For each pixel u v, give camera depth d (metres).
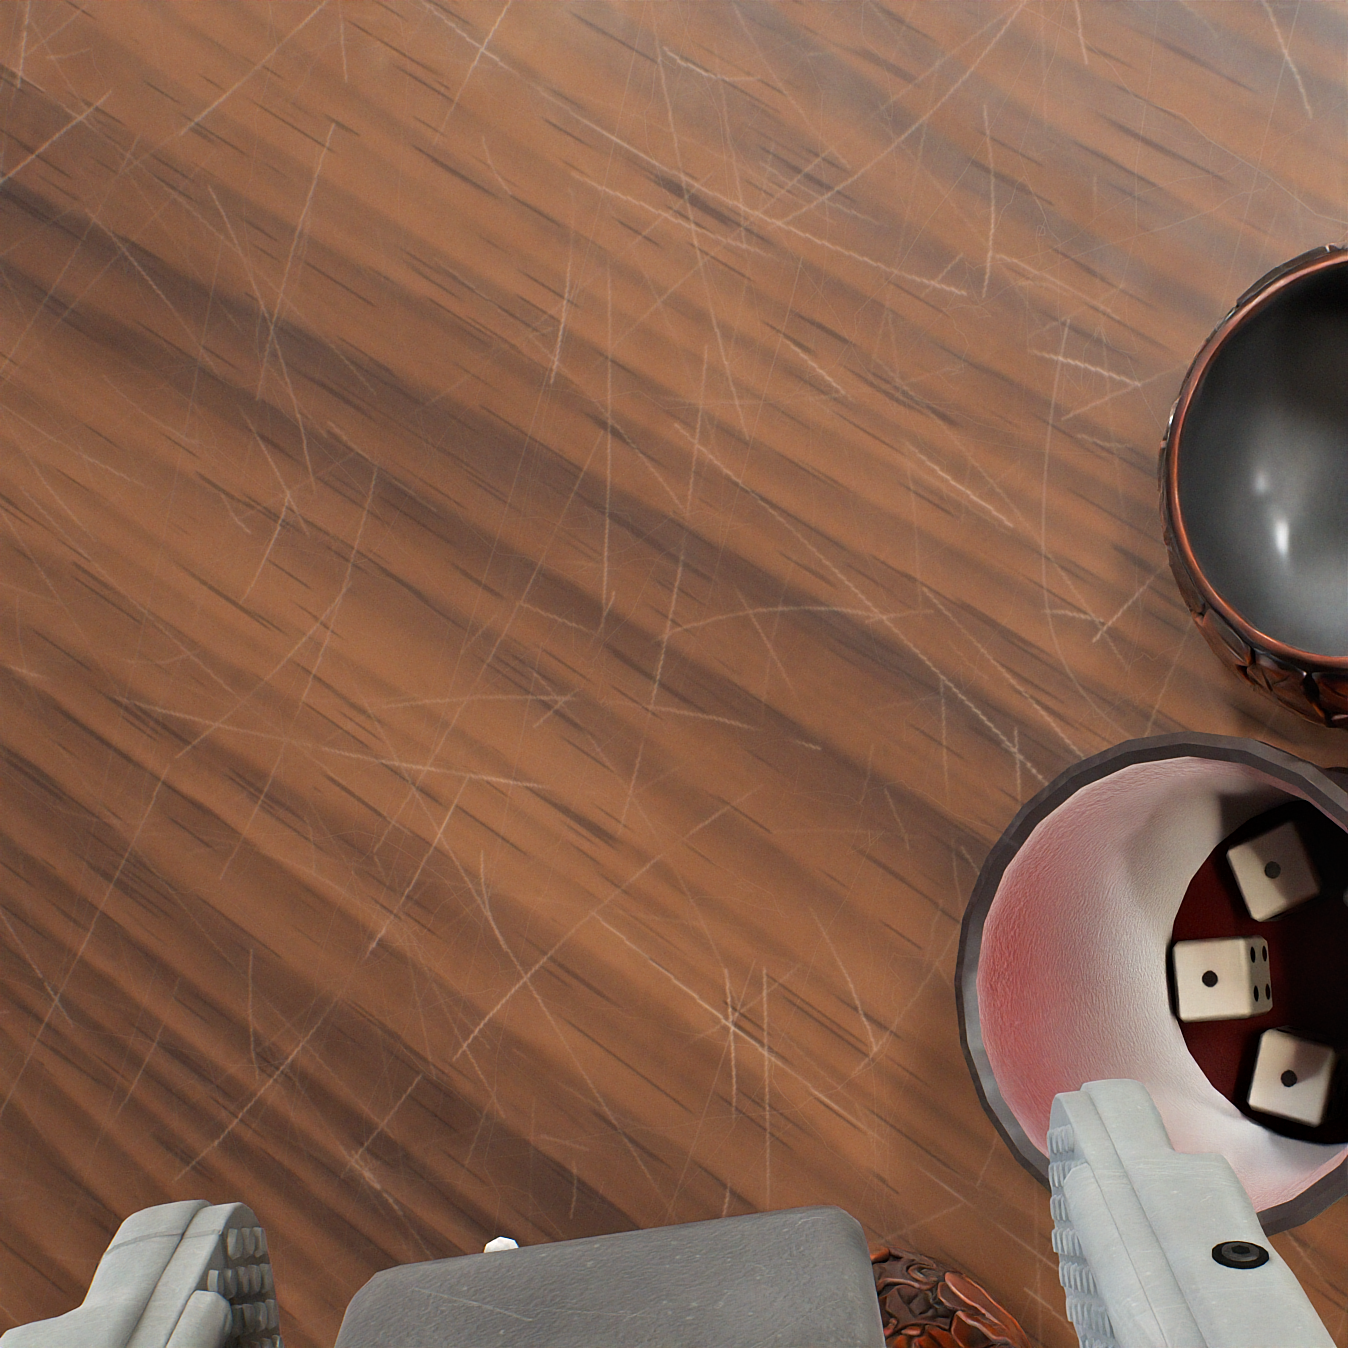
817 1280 0.123
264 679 0.501
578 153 0.470
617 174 0.466
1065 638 0.427
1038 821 0.320
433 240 0.484
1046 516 0.429
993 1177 0.432
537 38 0.474
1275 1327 0.175
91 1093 0.517
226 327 0.505
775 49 0.452
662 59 0.462
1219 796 0.361
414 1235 0.484
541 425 0.474
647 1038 0.463
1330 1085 0.383
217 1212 0.207
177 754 0.509
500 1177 0.476
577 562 0.470
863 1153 0.443
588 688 0.469
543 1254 0.128
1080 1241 0.200
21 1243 0.524
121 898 0.515
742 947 0.454
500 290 0.477
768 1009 0.452
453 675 0.482
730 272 0.456
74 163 0.520
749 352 0.454
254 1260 0.214
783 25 0.452
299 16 0.497
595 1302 0.122
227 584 0.505
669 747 0.461
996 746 0.433
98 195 0.517
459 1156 0.480
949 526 0.437
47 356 0.523
